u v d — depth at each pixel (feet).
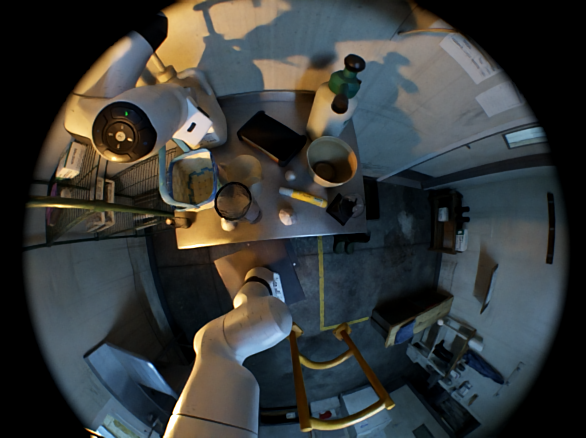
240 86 0.943
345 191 1.501
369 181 4.217
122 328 1.995
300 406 2.022
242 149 1.287
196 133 0.552
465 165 2.325
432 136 1.520
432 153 2.043
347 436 4.176
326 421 1.919
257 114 1.131
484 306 2.419
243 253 1.845
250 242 4.271
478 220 3.091
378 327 4.833
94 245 1.520
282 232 1.486
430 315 4.176
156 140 0.263
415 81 0.642
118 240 2.332
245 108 1.189
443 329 4.280
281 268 1.941
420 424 2.962
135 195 2.743
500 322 1.810
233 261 1.843
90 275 1.345
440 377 3.789
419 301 5.587
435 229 4.844
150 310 3.281
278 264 1.928
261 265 1.900
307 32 0.369
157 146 0.288
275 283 1.832
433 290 5.587
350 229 1.576
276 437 3.838
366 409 2.072
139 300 2.904
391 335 3.924
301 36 0.414
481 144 1.182
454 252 3.911
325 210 1.507
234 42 0.390
